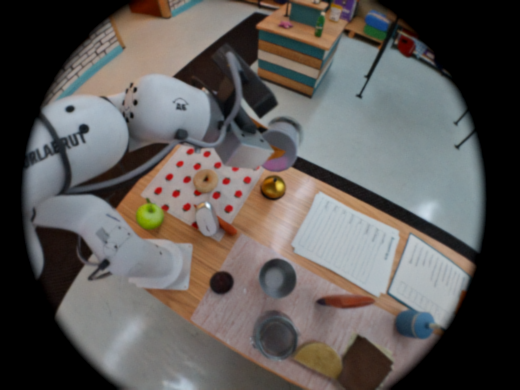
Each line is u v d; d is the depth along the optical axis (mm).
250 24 2813
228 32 2706
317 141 1933
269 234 618
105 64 2430
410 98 2254
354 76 2361
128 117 207
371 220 636
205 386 1160
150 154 1842
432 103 2251
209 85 2221
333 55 2129
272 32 1715
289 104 2121
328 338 507
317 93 2204
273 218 638
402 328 474
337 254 592
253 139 302
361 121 2055
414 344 490
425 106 2215
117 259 313
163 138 226
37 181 131
